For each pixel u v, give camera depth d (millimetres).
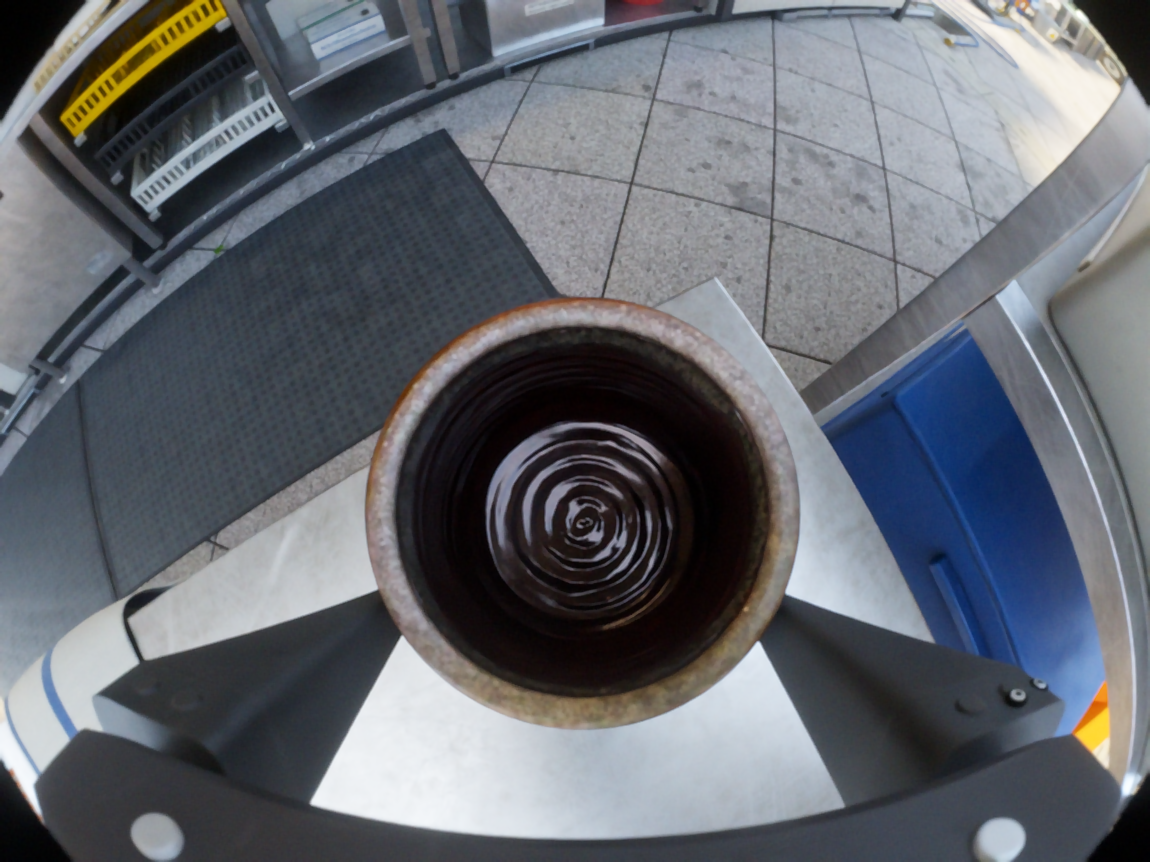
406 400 101
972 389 325
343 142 1268
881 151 1327
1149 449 131
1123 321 128
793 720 157
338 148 1277
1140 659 132
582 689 96
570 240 1201
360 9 995
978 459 312
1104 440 161
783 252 1204
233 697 51
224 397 1098
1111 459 159
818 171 1281
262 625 163
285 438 1074
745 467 113
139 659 156
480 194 1230
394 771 151
